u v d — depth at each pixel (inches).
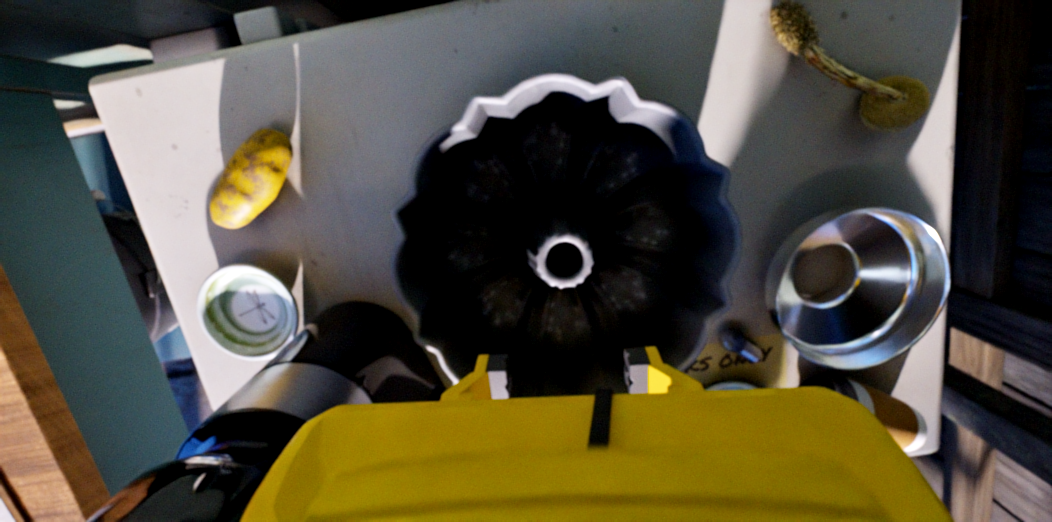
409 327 18.32
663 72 15.88
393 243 17.48
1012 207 34.75
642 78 15.94
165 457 22.47
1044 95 31.78
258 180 15.69
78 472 17.90
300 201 17.12
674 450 2.11
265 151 15.49
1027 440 30.86
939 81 15.86
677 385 7.30
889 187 16.77
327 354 13.88
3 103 18.06
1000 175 34.19
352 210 17.18
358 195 17.04
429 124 16.39
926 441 19.35
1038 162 32.87
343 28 15.71
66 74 20.83
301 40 15.79
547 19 15.51
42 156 19.17
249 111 16.34
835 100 16.05
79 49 24.65
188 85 16.15
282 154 15.81
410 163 16.73
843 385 16.81
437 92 16.12
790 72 15.84
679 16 15.45
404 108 16.26
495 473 2.02
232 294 17.67
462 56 15.82
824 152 16.49
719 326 18.17
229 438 10.91
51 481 17.46
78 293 19.67
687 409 6.31
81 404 19.02
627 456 2.06
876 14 15.37
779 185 16.79
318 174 16.86
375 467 2.26
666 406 6.41
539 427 6.26
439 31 15.64
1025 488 38.06
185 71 16.03
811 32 14.79
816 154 16.51
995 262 35.81
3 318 16.33
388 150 16.63
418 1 27.36
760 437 5.72
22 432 16.95
